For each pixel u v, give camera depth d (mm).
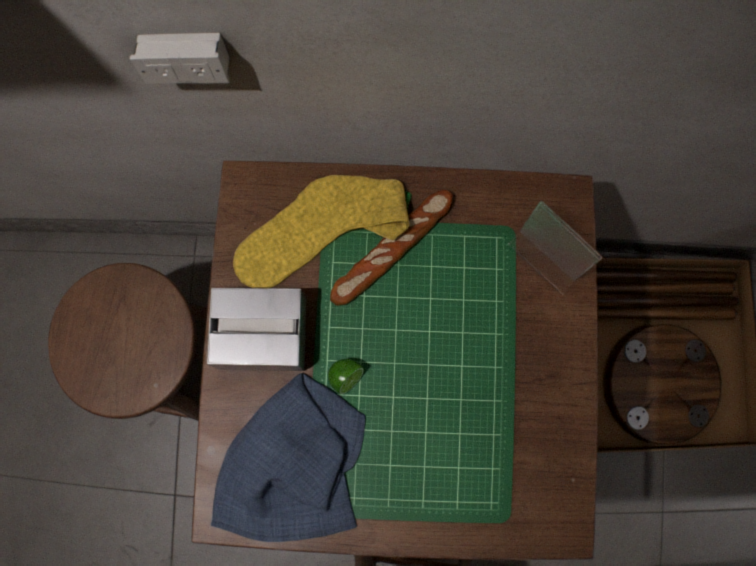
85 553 1668
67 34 897
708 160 1205
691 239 1671
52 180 1468
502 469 1038
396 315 1090
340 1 825
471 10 829
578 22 834
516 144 1209
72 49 936
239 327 1036
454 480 1036
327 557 1661
